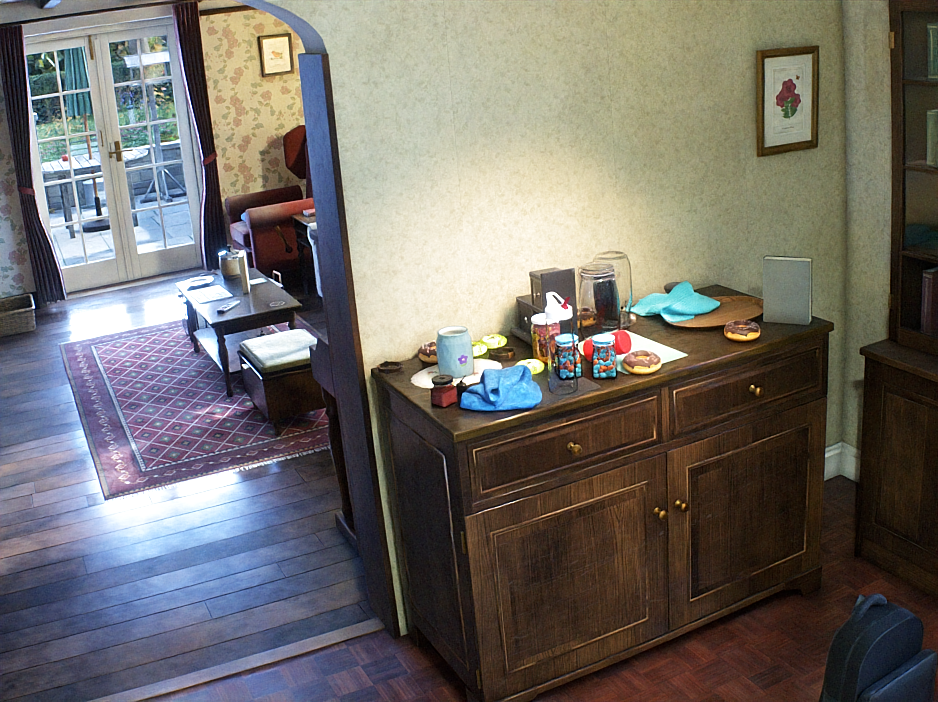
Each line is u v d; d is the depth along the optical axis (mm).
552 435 2590
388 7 2766
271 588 3512
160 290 7647
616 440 2687
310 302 7004
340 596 3440
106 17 7240
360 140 2808
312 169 2953
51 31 7073
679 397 2760
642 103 3205
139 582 3578
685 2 3205
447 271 3011
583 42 3065
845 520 3625
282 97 7998
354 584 3512
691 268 3424
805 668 2829
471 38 2897
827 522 3628
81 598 3476
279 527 3949
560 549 2677
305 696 2903
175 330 6594
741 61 3354
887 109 3435
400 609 3170
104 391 5562
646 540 2811
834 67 3554
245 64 7807
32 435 5003
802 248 3646
